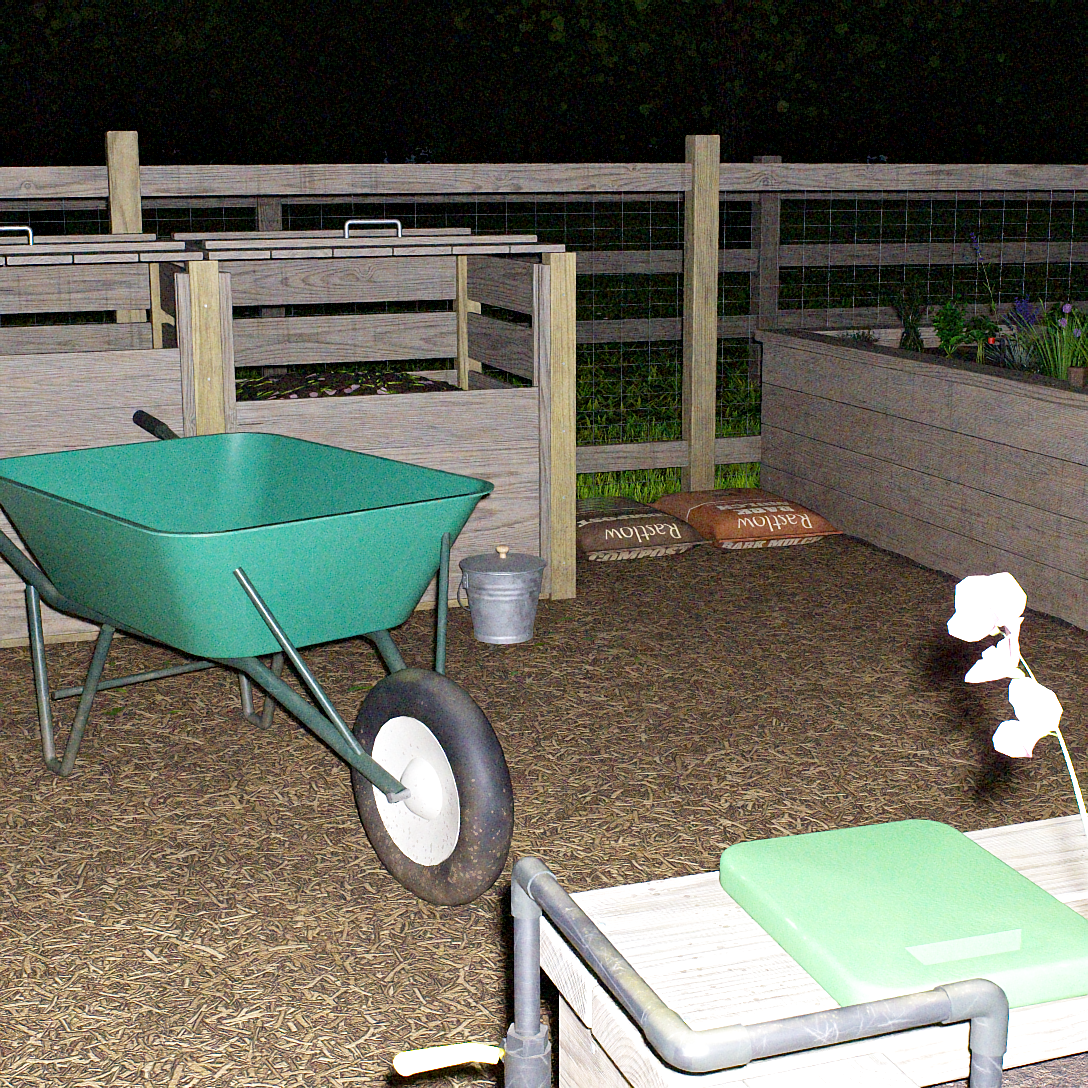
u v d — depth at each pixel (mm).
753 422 7533
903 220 35573
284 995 2358
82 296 4783
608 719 3545
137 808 3054
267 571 2642
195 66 26427
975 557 4593
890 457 4974
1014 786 3147
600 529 4906
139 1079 2136
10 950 2492
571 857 2834
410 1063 1207
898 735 3436
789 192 8669
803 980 1129
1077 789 759
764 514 5092
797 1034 927
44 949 2496
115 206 4918
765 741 3405
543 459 4437
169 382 4094
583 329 8442
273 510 3391
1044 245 9248
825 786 3154
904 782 3172
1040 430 4270
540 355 4377
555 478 4459
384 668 3912
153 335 4850
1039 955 1101
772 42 19563
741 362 9892
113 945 2510
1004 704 3630
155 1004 2331
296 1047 2217
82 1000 2342
